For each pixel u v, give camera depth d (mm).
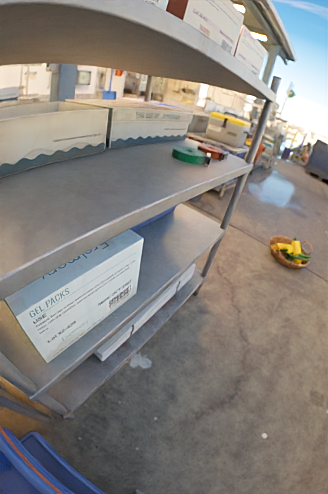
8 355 366
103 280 426
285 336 1151
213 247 1041
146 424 685
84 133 451
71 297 362
